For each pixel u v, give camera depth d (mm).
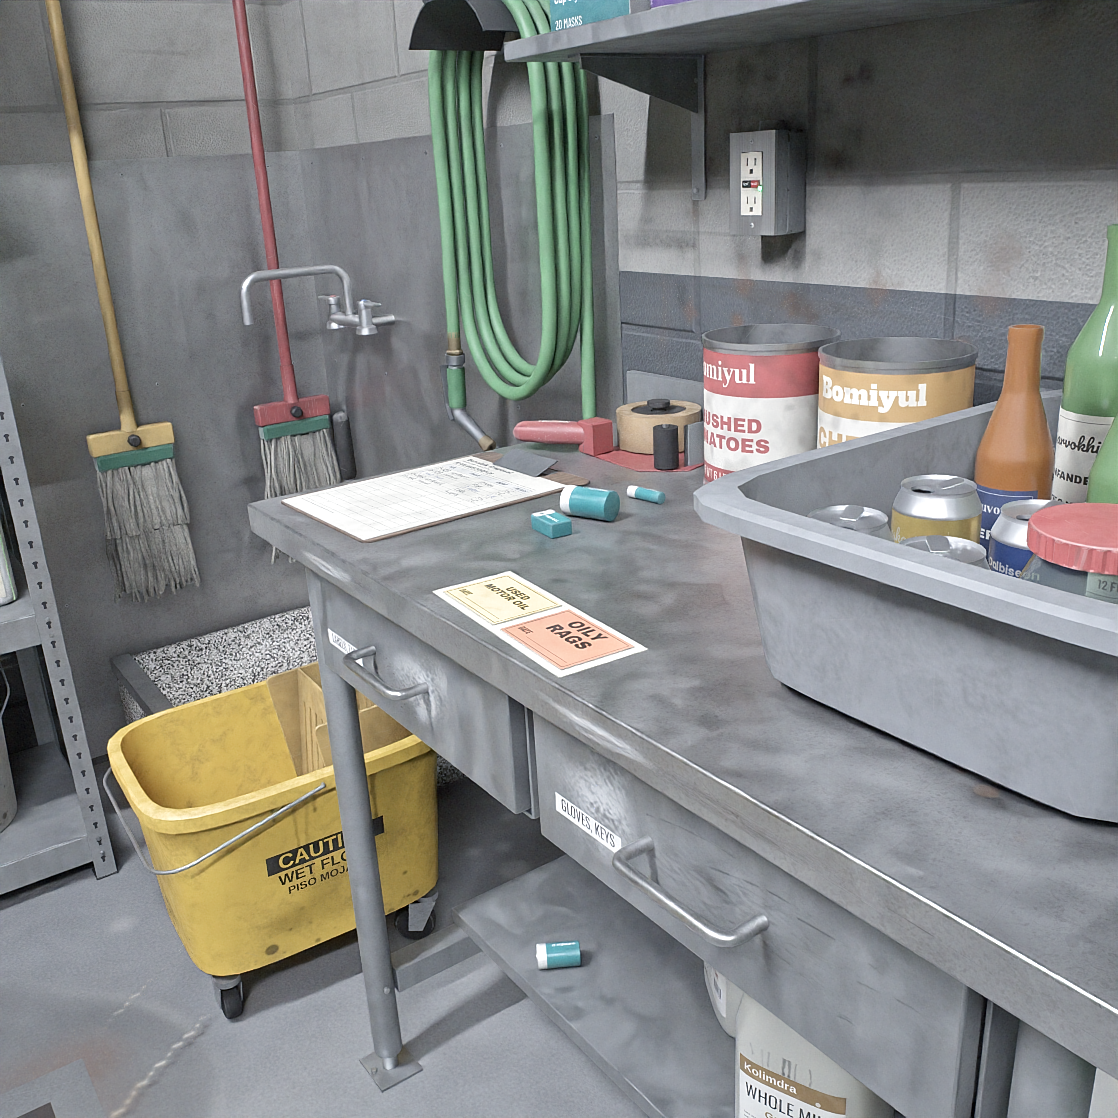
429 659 1080
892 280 1233
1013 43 1050
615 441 1541
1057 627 544
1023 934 538
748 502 737
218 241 2393
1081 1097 580
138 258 2305
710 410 1251
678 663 852
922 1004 629
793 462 826
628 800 839
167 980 1822
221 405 2488
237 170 2378
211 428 2488
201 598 2574
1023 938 535
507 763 994
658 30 1107
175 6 2225
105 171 2226
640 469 1386
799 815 647
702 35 1168
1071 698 581
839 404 1089
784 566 732
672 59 1366
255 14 2320
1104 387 881
